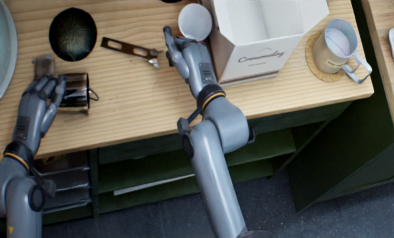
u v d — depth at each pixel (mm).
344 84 1498
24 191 899
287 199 2304
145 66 1291
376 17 1604
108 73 1249
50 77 1056
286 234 2260
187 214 2120
